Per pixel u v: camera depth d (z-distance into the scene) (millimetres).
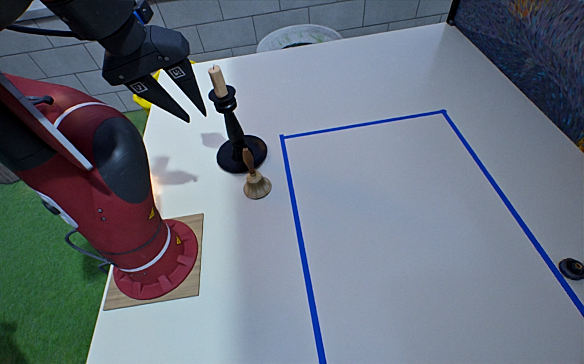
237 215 805
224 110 764
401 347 581
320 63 1207
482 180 794
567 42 809
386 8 2125
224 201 838
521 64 969
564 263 629
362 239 726
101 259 722
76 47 2079
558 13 821
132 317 669
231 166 911
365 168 858
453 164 835
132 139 504
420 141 899
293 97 1091
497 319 594
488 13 1075
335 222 762
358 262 693
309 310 640
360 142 922
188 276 705
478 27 1137
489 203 750
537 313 593
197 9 1982
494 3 1040
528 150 838
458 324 595
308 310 640
